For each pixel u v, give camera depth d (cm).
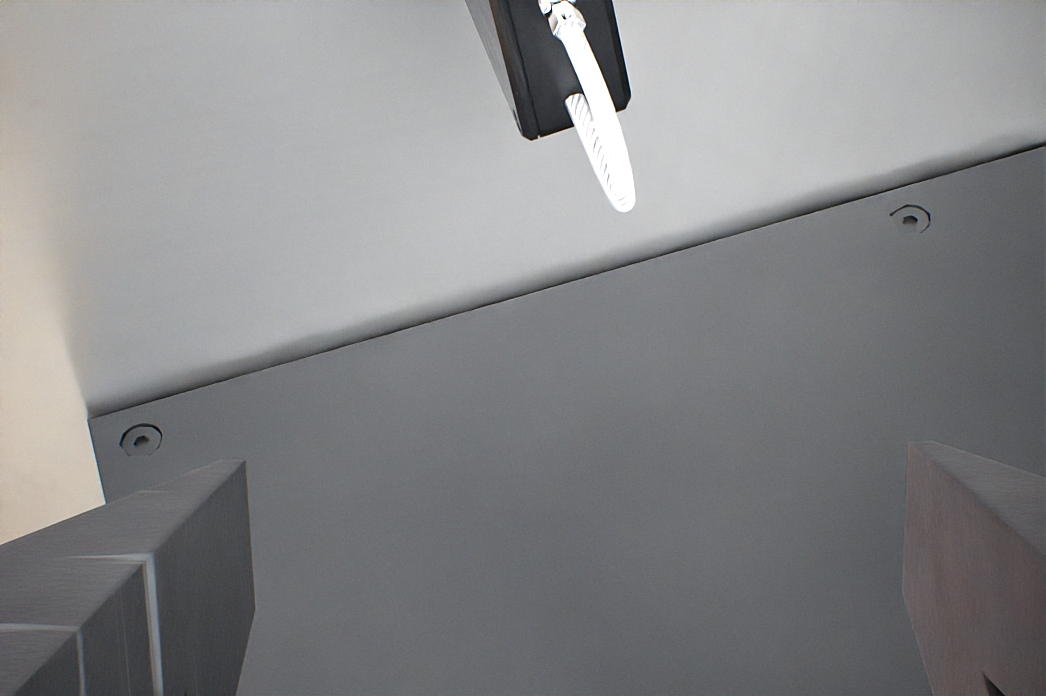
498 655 31.8
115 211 32.7
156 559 13.4
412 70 32.4
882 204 36.0
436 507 33.4
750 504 32.9
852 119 35.2
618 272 35.7
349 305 35.1
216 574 14.8
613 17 27.8
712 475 33.3
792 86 34.5
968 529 14.2
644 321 35.1
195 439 34.6
